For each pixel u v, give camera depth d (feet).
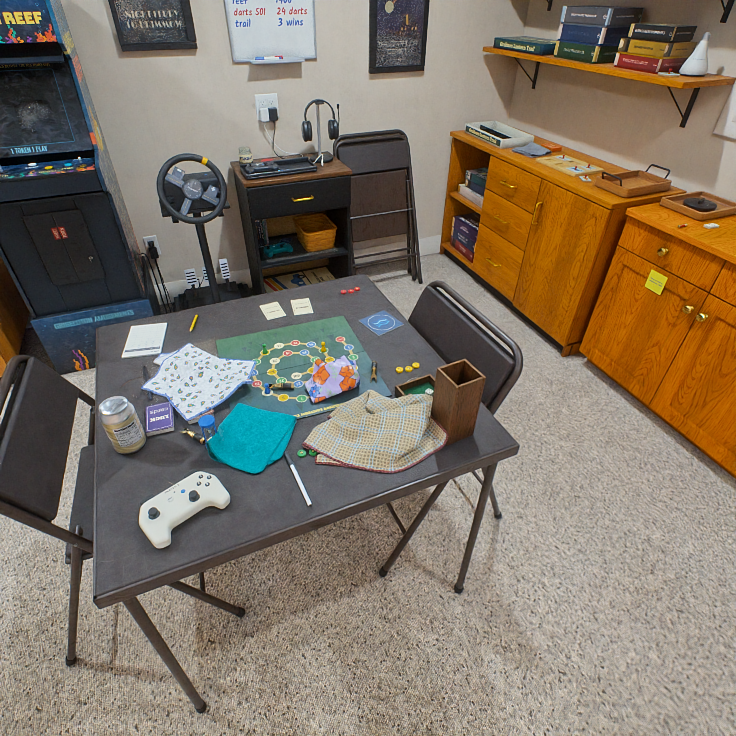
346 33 7.782
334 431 3.419
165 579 2.687
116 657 4.436
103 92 7.050
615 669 4.364
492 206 8.676
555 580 5.012
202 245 7.456
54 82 5.901
